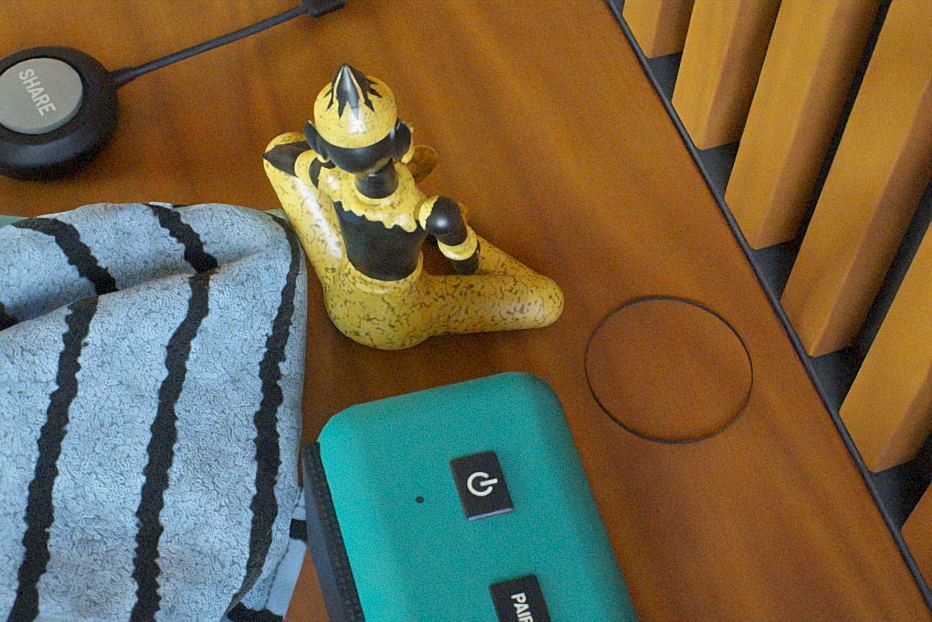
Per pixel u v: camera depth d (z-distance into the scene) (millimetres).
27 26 662
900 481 567
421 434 472
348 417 476
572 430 572
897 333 518
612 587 451
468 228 541
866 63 531
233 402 535
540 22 676
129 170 624
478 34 671
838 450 573
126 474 508
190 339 532
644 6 650
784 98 552
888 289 559
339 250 571
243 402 537
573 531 458
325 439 476
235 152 631
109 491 505
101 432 510
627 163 638
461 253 538
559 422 481
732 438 574
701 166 640
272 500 521
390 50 664
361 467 466
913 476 569
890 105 484
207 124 638
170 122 638
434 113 647
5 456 492
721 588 542
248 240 558
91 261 537
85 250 536
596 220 622
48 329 509
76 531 496
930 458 560
